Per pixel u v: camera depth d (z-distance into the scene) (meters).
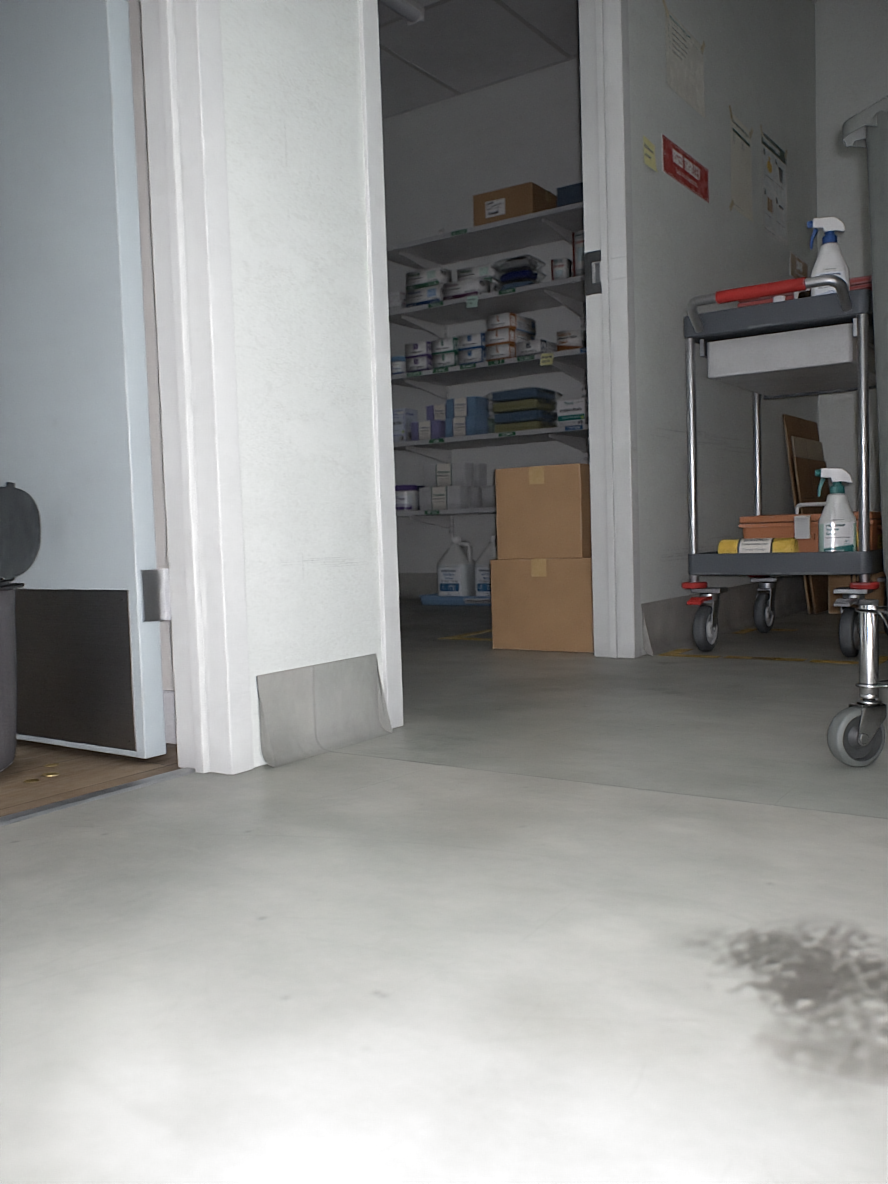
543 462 4.921
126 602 1.574
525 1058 0.665
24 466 1.704
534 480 2.896
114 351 1.551
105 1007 0.758
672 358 2.889
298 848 1.131
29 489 1.701
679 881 0.986
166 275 1.496
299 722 1.618
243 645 1.509
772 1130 0.577
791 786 1.326
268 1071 0.659
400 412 4.935
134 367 1.552
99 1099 0.633
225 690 1.487
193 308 1.470
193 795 1.382
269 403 1.561
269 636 1.565
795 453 3.797
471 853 1.093
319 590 1.659
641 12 2.695
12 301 1.692
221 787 1.421
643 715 1.858
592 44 2.619
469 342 4.659
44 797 1.396
